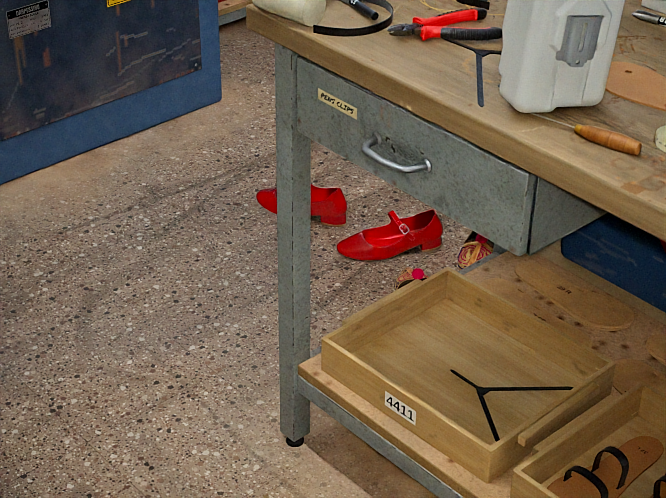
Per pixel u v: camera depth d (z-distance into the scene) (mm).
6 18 2940
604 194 1523
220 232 2983
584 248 2640
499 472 2046
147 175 3189
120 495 2284
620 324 2367
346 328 2250
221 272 2851
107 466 2344
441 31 1819
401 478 2328
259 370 2574
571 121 1638
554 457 2023
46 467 2340
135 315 2718
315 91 1932
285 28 1872
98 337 2655
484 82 1725
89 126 3241
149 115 3358
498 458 2023
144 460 2358
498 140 1625
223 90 3569
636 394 2128
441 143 1761
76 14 3064
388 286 2815
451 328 2357
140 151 3286
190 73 3391
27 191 3120
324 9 1865
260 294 2785
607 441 2113
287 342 2254
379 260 2897
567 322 2385
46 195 3106
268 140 3341
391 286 2815
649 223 1487
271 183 3165
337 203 2971
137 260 2885
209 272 2850
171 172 3202
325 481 2319
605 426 2100
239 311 2734
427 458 2082
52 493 2286
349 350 2284
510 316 2319
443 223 3026
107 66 3191
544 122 1635
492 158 1696
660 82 1725
